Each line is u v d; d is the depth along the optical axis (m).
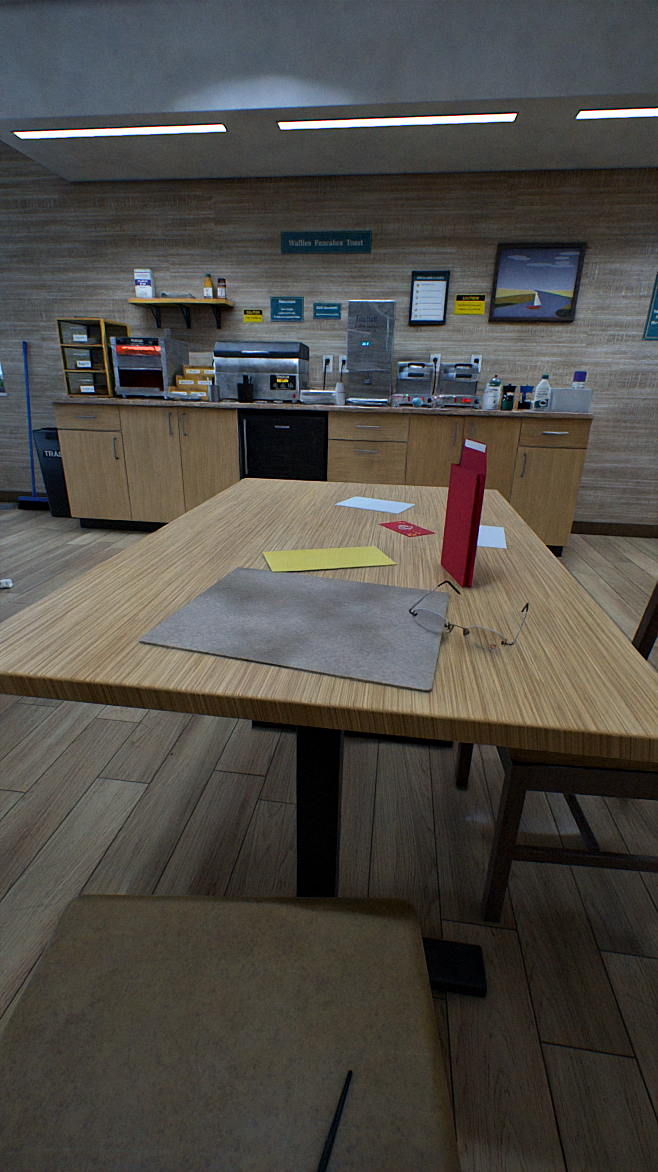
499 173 3.218
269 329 3.718
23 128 2.799
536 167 3.143
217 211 3.499
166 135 2.841
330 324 3.652
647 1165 0.742
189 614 0.686
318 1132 0.430
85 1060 0.472
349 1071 0.466
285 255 3.538
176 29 2.470
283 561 0.893
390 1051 0.483
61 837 1.246
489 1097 0.809
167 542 0.993
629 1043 0.880
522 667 0.582
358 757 1.535
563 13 2.267
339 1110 0.440
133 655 0.588
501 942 1.034
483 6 2.294
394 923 0.598
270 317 3.689
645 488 3.755
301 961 0.556
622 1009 0.927
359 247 3.460
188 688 0.528
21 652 0.588
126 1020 0.502
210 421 3.294
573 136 2.743
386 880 1.157
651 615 1.215
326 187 3.366
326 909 0.612
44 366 4.035
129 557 0.906
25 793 1.376
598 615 0.719
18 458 4.342
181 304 3.602
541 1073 0.838
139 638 0.626
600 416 3.627
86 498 3.603
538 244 3.302
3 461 4.370
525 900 1.120
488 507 1.340
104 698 0.542
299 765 0.811
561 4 2.258
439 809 1.354
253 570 0.850
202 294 3.696
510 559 0.943
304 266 3.546
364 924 0.596
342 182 3.345
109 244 3.663
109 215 3.597
